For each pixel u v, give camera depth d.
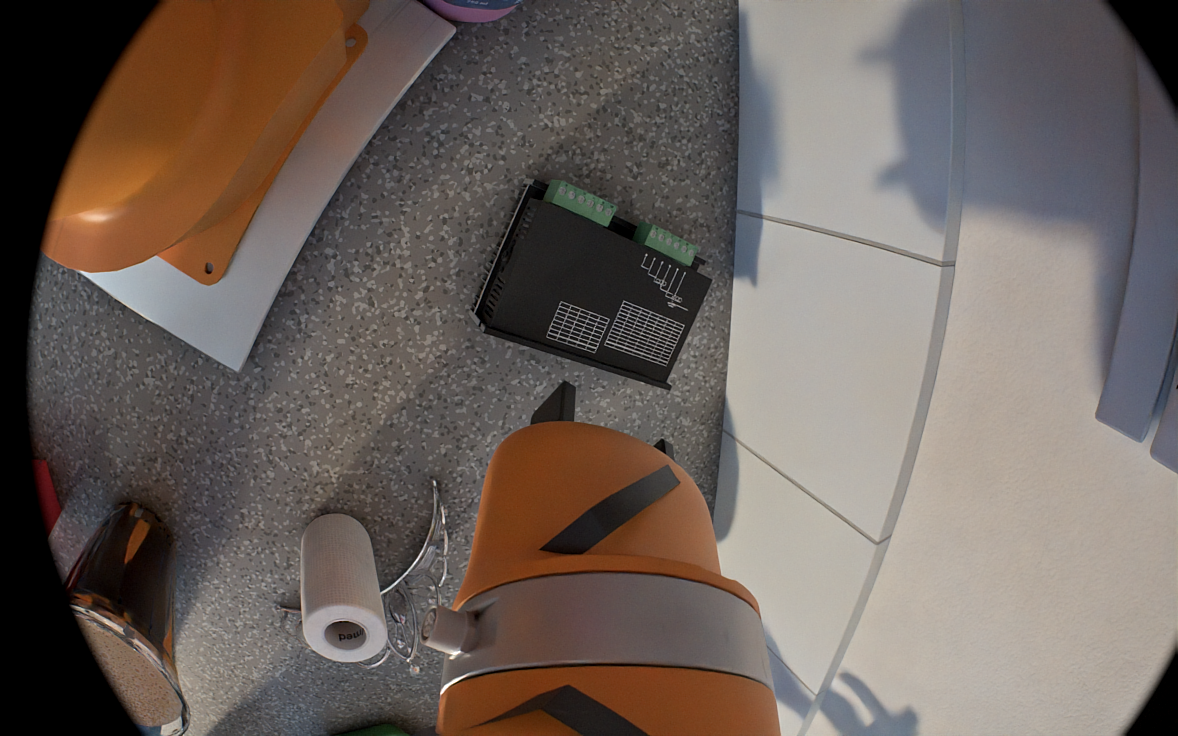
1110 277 0.140
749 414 0.351
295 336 0.227
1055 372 0.172
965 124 0.183
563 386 0.173
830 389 0.281
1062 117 0.140
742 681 0.091
